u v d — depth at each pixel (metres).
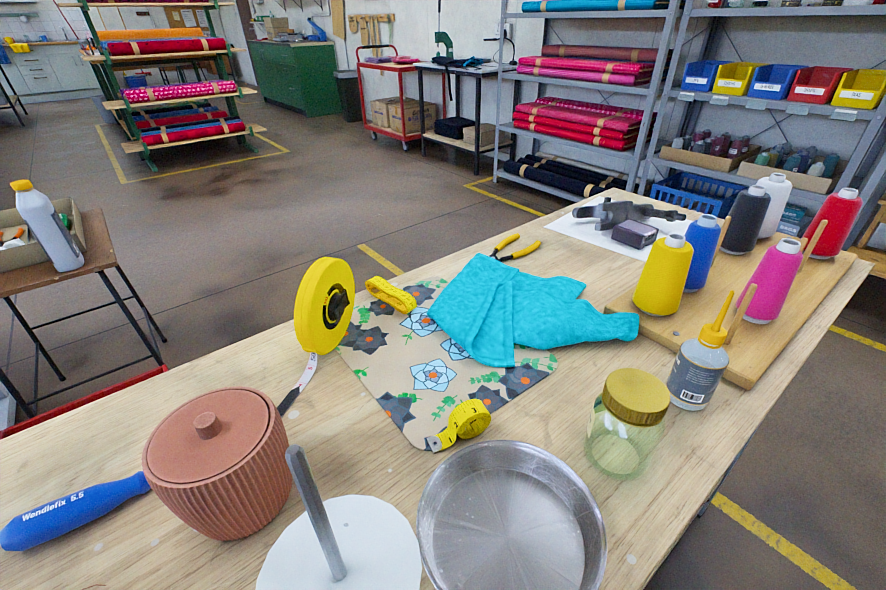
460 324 0.561
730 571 1.037
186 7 8.444
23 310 2.035
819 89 1.802
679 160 2.322
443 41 3.655
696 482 0.395
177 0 3.472
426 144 4.506
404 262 2.362
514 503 0.369
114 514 0.379
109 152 4.465
